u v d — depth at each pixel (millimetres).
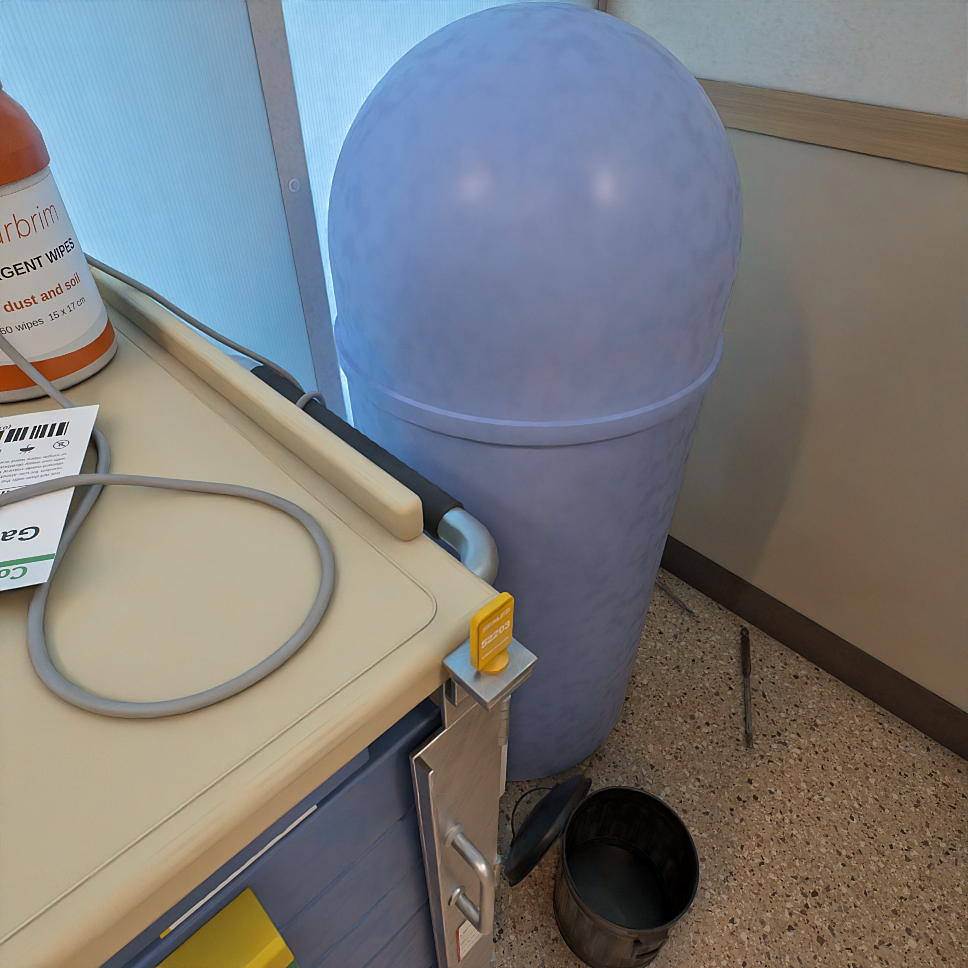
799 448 1120
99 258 685
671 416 682
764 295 1042
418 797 353
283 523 349
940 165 805
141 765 248
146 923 227
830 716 1222
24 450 372
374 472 344
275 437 403
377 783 335
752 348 1099
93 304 447
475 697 288
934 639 1101
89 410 403
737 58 918
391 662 284
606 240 545
